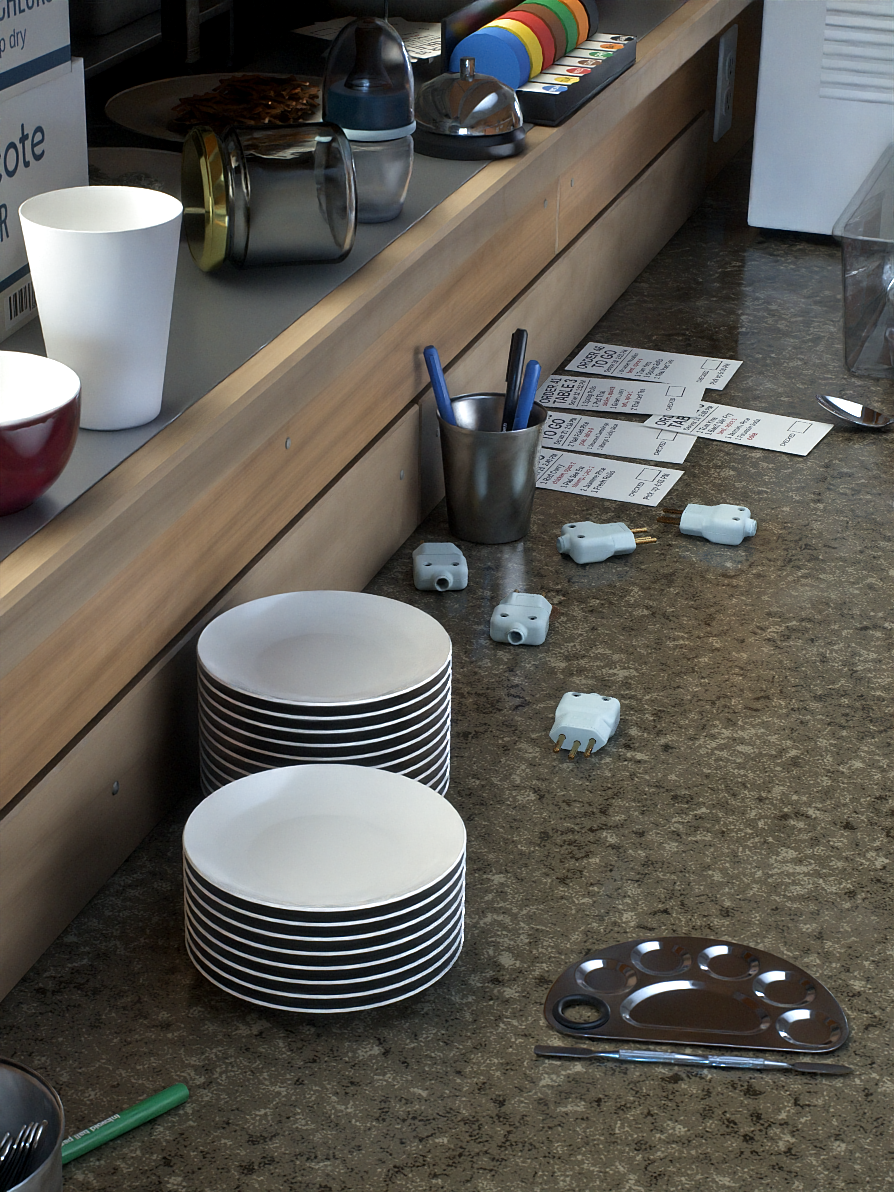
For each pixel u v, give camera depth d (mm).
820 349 2189
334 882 1243
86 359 1211
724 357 2165
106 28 6826
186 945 1274
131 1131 1167
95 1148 1155
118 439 1225
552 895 1362
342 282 1460
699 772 1491
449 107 1699
